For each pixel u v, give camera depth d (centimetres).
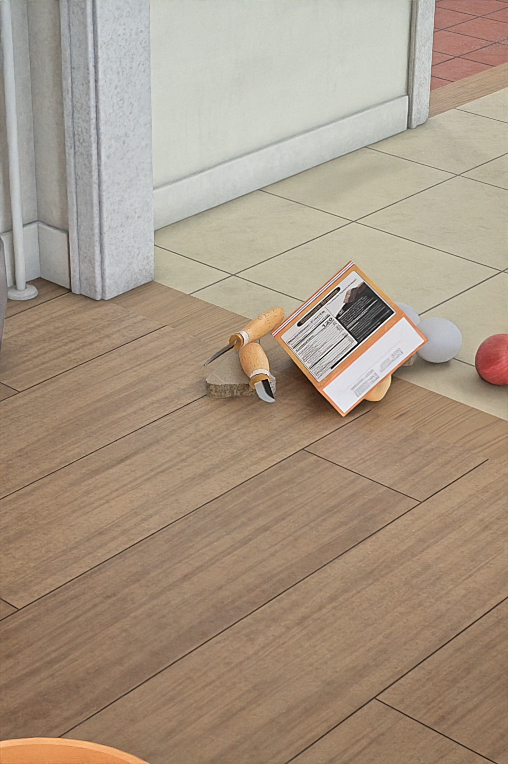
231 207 289.2
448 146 317.4
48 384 231.3
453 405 227.2
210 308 253.3
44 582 189.4
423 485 208.8
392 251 273.1
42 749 36.3
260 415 224.2
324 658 177.5
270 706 170.4
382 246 274.9
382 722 168.4
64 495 205.8
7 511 202.4
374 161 309.9
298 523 200.8
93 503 204.3
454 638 180.9
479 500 205.8
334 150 309.7
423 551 195.7
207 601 186.5
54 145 251.1
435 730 167.3
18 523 200.1
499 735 166.7
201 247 273.7
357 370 221.6
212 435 219.3
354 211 288.2
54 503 204.2
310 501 205.2
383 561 193.8
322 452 215.7
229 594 187.7
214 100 282.1
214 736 166.2
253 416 223.9
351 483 209.0
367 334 221.8
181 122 277.7
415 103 323.6
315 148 305.2
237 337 230.1
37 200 258.4
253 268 266.5
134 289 259.1
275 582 189.9
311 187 297.9
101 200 247.9
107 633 181.0
